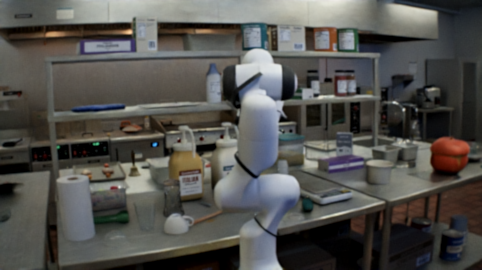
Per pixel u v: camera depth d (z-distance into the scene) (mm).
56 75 4489
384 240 1869
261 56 1190
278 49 2477
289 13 4240
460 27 7097
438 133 6784
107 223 1620
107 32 4517
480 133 6910
